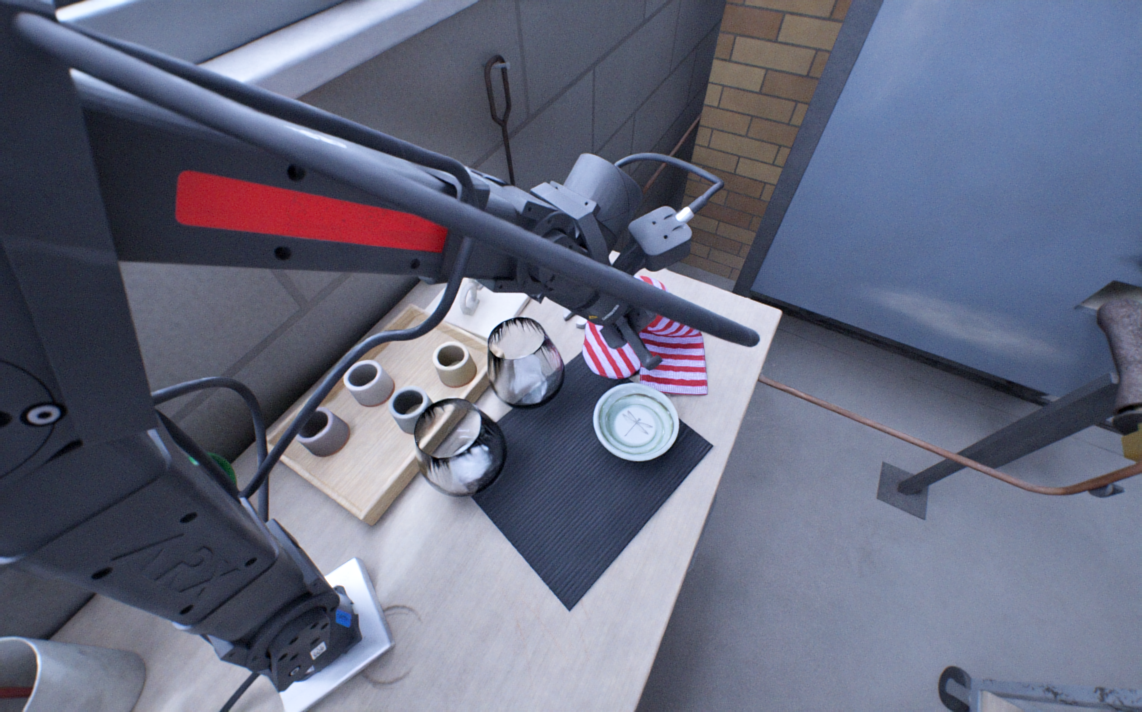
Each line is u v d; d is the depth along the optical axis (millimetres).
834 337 1720
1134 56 656
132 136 114
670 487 466
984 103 774
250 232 148
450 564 429
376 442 498
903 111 838
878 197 970
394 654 387
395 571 426
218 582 221
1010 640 1145
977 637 1149
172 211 128
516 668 380
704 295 627
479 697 369
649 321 435
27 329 106
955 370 1613
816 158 973
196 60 368
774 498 1364
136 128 113
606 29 872
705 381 537
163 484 169
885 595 1208
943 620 1172
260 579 242
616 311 413
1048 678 1098
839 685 1096
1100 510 1329
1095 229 827
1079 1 643
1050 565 1245
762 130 1400
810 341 1710
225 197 137
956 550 1271
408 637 395
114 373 121
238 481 480
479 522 451
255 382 497
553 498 461
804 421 1514
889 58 792
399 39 460
